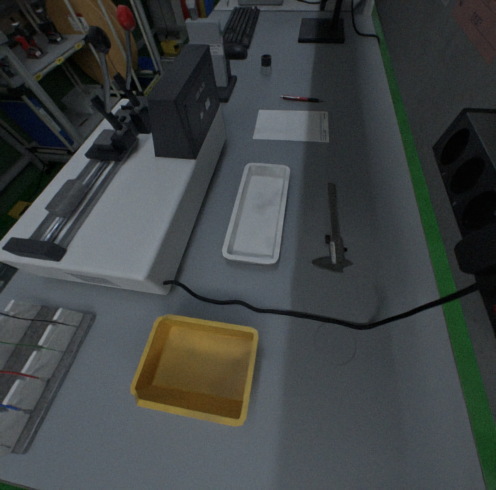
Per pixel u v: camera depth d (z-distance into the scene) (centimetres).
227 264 37.0
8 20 146.6
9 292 35.9
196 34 53.1
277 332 31.4
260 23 90.2
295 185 45.3
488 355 22.4
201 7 315.4
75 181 31.0
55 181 35.2
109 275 27.3
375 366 28.9
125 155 36.4
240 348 30.3
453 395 27.1
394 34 57.5
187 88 30.7
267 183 45.4
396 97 216.4
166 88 29.2
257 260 33.8
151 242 28.8
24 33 131.1
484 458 87.6
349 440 25.4
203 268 36.8
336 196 43.5
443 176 26.4
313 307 33.0
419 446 24.9
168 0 273.3
